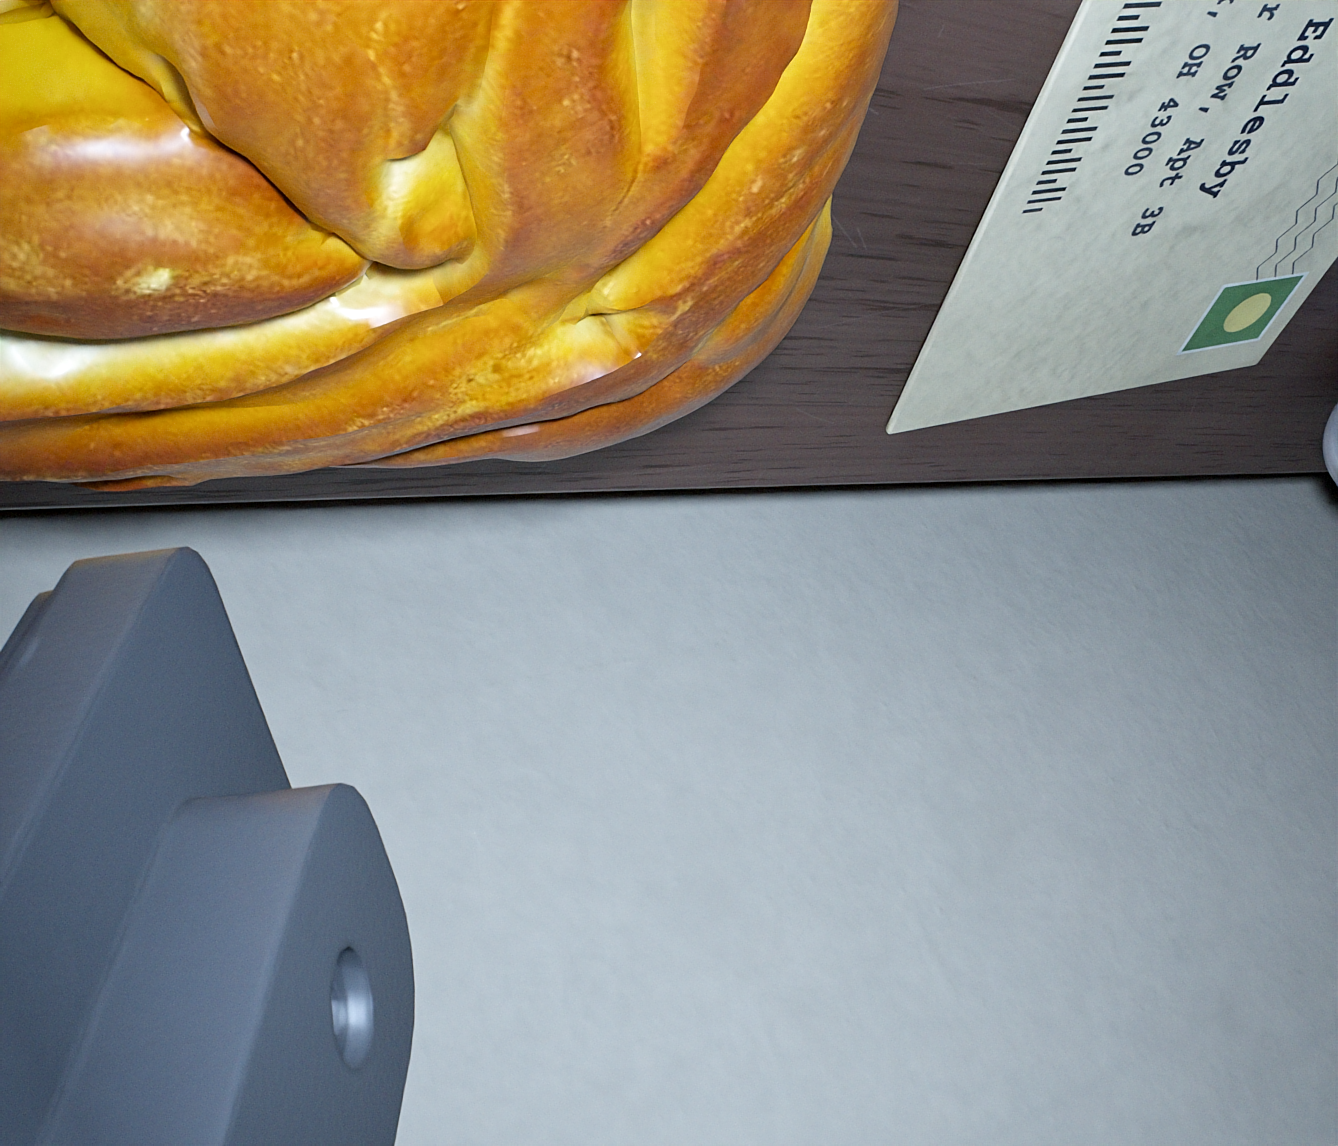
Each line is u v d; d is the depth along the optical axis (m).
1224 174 0.313
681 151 0.170
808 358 0.315
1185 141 0.297
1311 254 0.358
